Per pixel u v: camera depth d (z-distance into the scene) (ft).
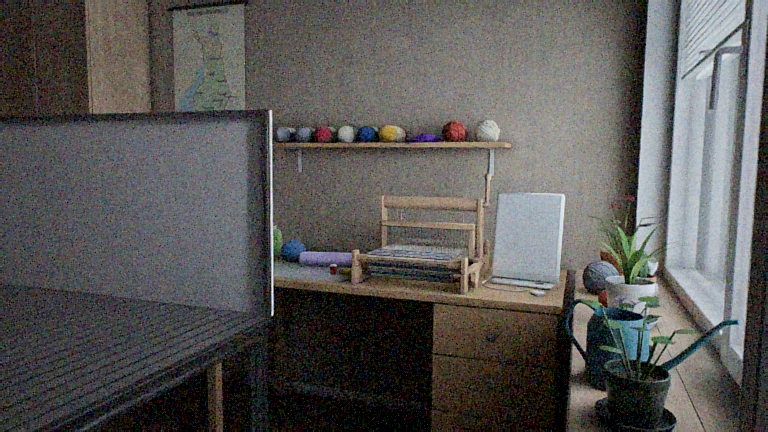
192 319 5.254
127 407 3.743
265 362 5.397
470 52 7.784
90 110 8.549
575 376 3.576
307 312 9.037
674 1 6.544
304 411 8.537
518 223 6.721
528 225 6.663
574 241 7.530
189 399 8.925
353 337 8.793
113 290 6.086
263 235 5.293
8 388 3.628
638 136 7.150
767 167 2.127
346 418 8.318
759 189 2.211
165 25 9.495
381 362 8.665
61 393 3.564
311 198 8.832
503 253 6.770
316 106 8.663
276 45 8.807
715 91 3.372
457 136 7.475
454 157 7.991
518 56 7.569
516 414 5.919
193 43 9.319
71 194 6.175
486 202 6.915
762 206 2.165
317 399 8.974
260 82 8.963
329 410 8.581
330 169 8.675
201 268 5.656
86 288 6.220
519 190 7.720
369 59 8.300
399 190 8.318
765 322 2.093
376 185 8.436
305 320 9.063
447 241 7.720
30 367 3.998
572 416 3.006
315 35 8.564
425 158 8.138
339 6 8.389
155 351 4.361
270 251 5.332
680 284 5.699
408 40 8.071
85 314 5.415
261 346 5.311
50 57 8.734
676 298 5.715
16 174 6.440
